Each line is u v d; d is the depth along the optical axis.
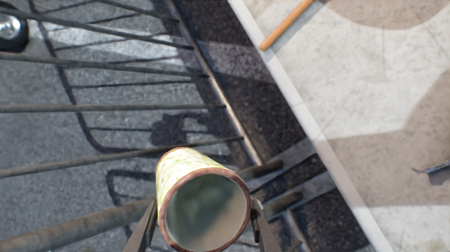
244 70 1.374
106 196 1.794
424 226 0.412
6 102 2.238
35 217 2.115
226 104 1.250
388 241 0.432
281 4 0.493
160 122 1.598
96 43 1.798
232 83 1.403
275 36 0.490
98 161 0.738
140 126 1.661
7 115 2.237
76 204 1.917
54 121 1.993
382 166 0.433
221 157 1.439
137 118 1.669
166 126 1.581
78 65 0.849
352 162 0.451
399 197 0.425
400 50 0.419
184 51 1.518
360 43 0.442
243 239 1.399
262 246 0.173
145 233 0.182
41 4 2.022
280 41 0.496
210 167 0.185
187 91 1.516
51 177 2.023
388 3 0.425
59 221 1.998
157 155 1.613
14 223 2.233
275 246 0.169
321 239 1.240
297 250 1.286
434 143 0.405
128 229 1.722
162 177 0.204
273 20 0.500
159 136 1.604
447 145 0.398
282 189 1.309
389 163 0.429
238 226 0.199
